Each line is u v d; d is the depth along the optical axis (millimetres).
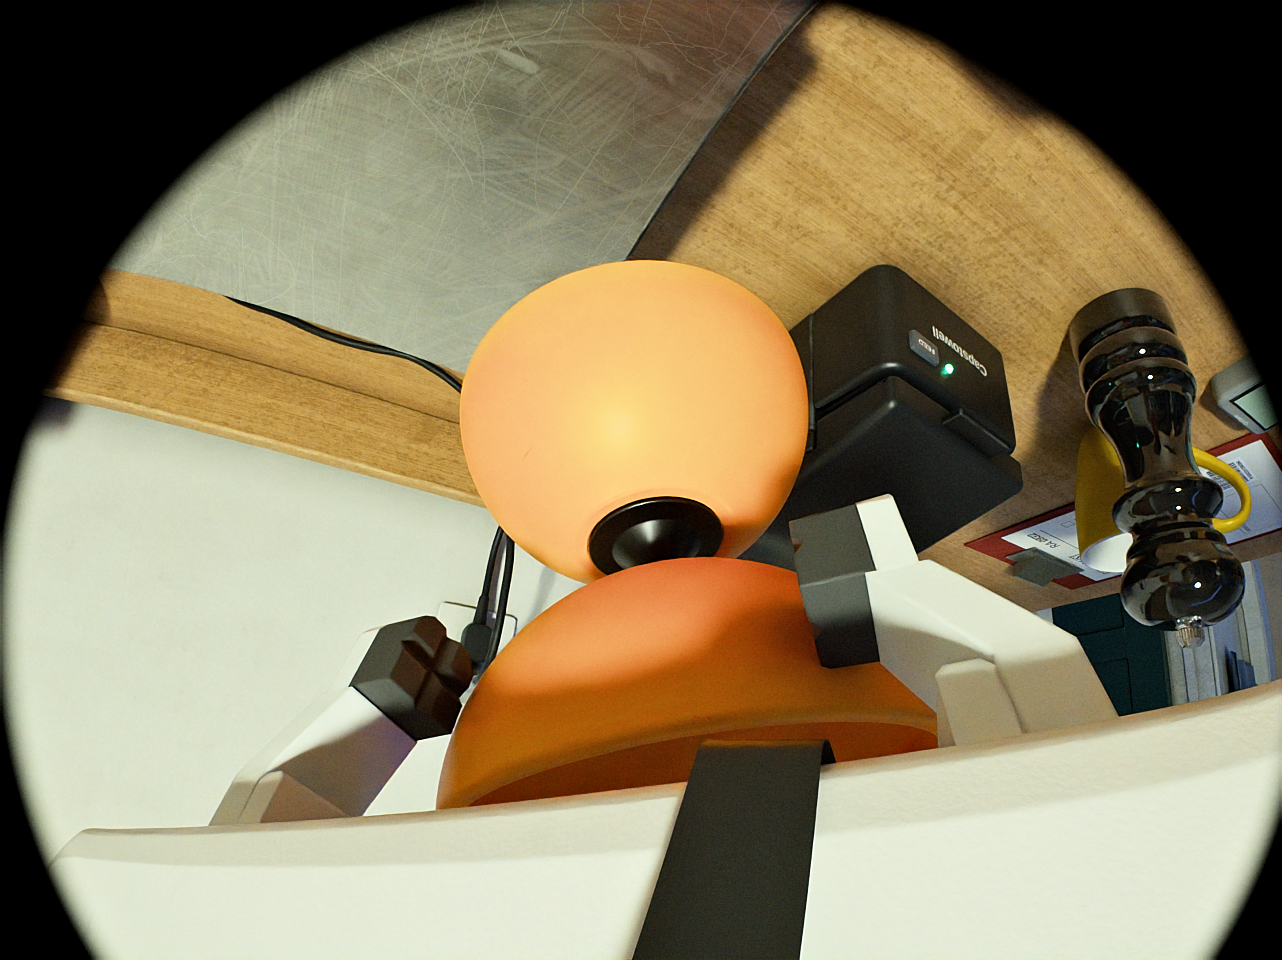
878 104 223
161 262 260
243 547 441
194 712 403
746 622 86
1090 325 305
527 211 238
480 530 539
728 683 78
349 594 474
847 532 75
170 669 400
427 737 105
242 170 211
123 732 376
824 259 313
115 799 364
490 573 513
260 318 389
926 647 65
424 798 469
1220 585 236
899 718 85
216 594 426
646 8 152
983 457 308
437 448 498
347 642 466
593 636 89
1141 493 269
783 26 154
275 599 446
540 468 142
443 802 95
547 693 85
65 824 341
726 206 287
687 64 172
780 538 370
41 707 348
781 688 78
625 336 130
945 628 59
